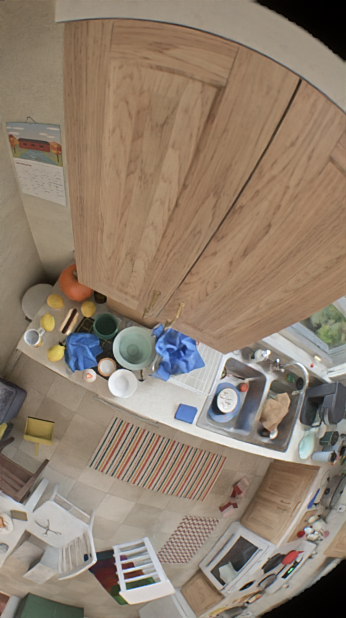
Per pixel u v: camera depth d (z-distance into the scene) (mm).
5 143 724
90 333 1204
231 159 219
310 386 1195
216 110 168
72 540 1073
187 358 1068
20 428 1794
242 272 396
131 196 366
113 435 1848
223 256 381
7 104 526
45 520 1133
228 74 114
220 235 344
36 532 1069
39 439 1714
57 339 1205
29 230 1325
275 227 267
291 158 164
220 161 230
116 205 405
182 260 450
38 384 1960
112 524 1491
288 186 199
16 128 634
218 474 1725
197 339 740
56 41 259
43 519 1135
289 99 97
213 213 314
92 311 1207
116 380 1145
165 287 568
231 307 499
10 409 1562
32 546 1114
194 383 1175
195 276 473
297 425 1088
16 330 1800
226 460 1783
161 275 532
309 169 157
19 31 197
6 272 1307
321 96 61
